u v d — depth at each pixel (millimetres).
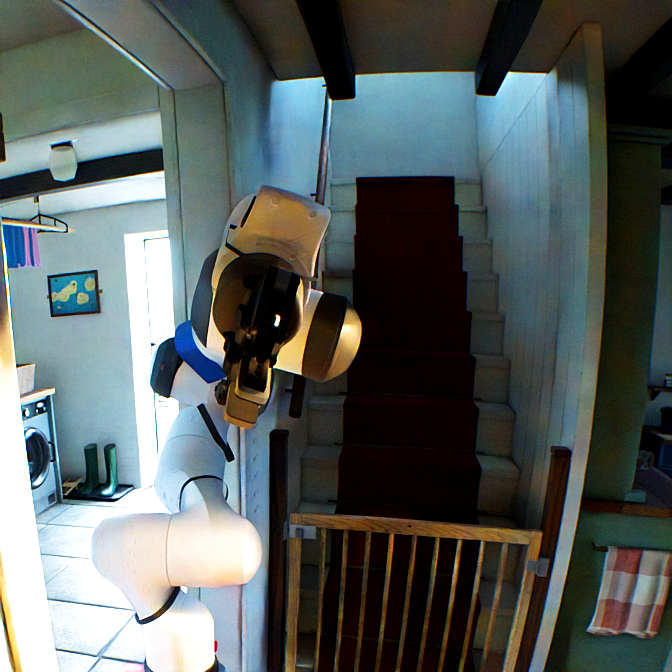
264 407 1012
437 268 2875
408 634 2173
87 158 2713
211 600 1675
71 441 5027
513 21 1016
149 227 4121
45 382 4901
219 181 1248
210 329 613
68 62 1348
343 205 3269
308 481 2530
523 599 1715
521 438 2174
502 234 2450
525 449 2101
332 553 2385
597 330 1370
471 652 2087
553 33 1158
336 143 3250
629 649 1703
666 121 1434
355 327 602
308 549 2422
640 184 1238
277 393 1916
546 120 1532
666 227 2711
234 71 1184
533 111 1669
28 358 4871
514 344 2304
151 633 922
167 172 1381
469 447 2416
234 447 1487
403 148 3125
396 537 2265
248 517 1574
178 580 877
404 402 2486
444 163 3076
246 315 435
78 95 1379
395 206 2976
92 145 2482
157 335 7988
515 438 2286
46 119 1420
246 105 1352
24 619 622
